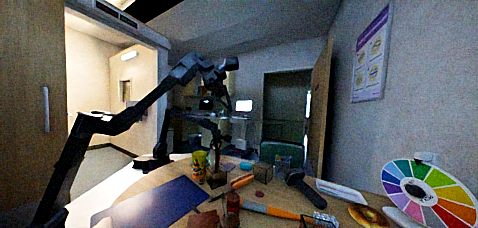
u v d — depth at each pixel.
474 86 0.366
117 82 2.672
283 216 0.390
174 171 0.653
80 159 0.286
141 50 2.136
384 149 0.697
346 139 1.175
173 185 0.533
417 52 0.545
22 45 0.893
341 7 1.560
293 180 0.543
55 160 1.049
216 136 0.731
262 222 0.378
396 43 0.663
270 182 0.590
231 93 3.082
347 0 1.380
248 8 1.741
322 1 1.583
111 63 2.809
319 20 1.911
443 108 0.438
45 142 1.001
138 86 2.221
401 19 0.641
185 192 0.492
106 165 2.051
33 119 0.948
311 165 1.850
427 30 0.509
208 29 2.243
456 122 0.401
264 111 4.237
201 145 3.008
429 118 0.480
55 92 1.029
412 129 0.544
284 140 3.943
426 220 0.346
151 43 1.736
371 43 0.875
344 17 1.435
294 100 3.771
